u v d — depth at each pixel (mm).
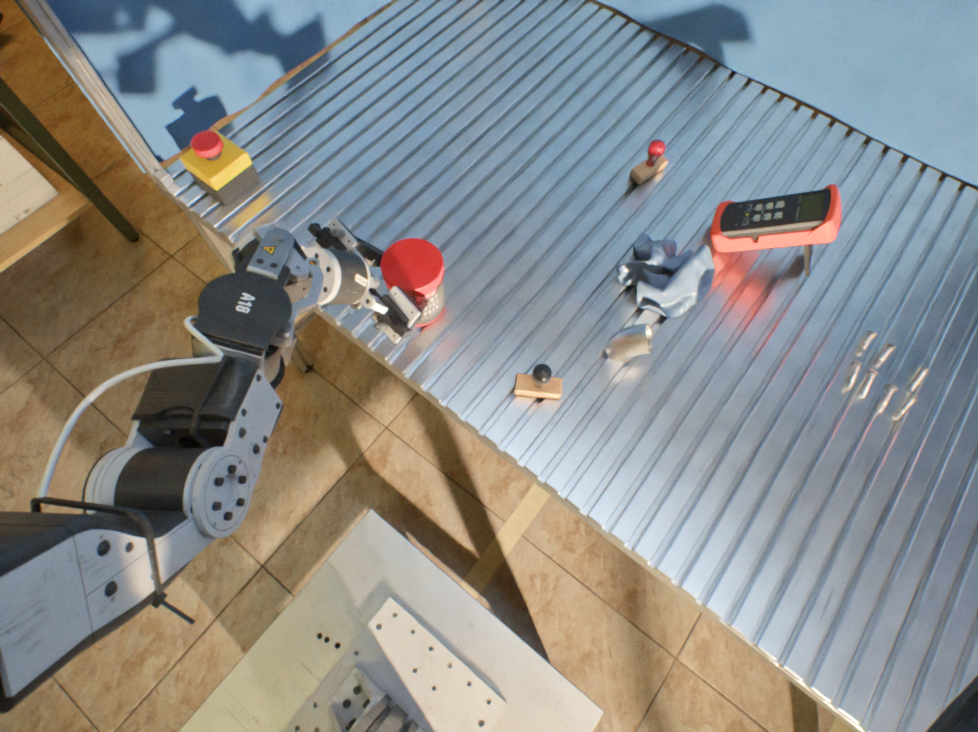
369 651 772
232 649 1195
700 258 698
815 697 571
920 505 647
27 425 1399
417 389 710
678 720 1153
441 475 1362
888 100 830
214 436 369
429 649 781
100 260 1612
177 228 1664
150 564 295
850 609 588
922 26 744
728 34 909
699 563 605
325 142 866
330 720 737
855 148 869
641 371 701
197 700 1154
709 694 1173
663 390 691
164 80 763
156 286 1577
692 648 1210
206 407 362
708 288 711
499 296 745
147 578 293
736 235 739
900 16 753
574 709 755
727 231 744
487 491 1347
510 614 1233
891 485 645
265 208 803
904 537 632
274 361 450
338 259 533
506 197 817
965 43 726
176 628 1210
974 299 754
